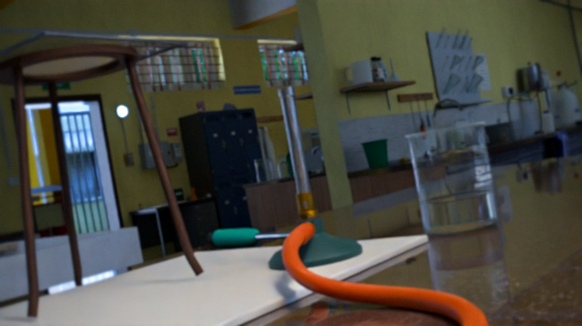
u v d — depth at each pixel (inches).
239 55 364.93
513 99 224.86
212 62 356.95
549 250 17.17
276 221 162.26
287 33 398.82
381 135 158.19
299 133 21.44
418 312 13.45
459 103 182.52
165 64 325.25
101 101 293.66
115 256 76.78
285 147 384.04
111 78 299.45
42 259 68.45
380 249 21.25
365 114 154.77
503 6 229.80
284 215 160.29
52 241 89.22
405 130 166.87
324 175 150.75
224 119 325.50
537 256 16.71
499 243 19.64
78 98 284.88
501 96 217.18
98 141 295.49
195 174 322.88
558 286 13.33
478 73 205.40
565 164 45.77
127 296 20.61
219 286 19.59
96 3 298.01
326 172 150.27
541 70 250.51
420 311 13.50
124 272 28.92
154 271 25.67
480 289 14.40
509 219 24.23
